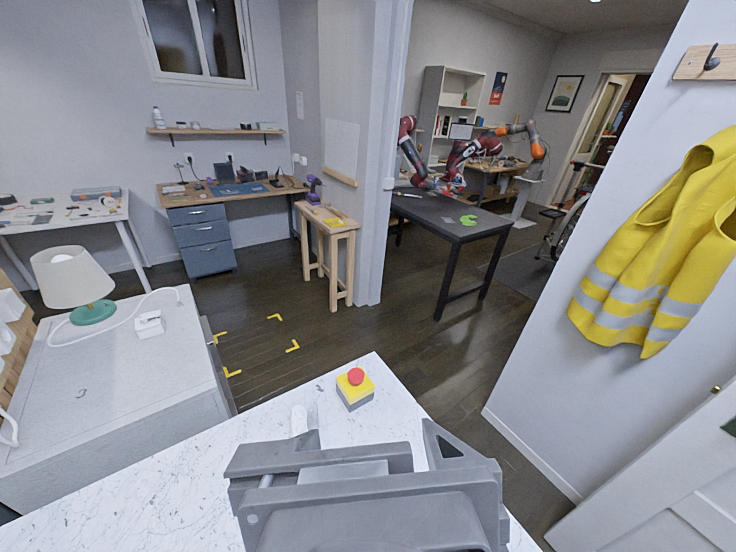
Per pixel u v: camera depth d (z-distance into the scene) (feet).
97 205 6.473
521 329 7.522
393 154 5.865
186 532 1.468
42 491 2.112
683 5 9.775
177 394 2.497
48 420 2.234
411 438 1.960
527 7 11.211
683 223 2.358
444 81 11.908
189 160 7.985
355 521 0.341
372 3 4.507
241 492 0.424
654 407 3.128
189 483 1.648
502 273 9.984
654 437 3.201
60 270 2.735
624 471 2.784
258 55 7.912
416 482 0.369
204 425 2.739
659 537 2.708
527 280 9.696
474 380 6.011
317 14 6.324
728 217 2.332
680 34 2.319
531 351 4.179
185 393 2.511
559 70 15.196
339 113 6.071
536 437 4.505
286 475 0.432
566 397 3.925
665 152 2.559
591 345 3.488
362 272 7.236
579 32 13.959
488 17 11.704
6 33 5.492
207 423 2.750
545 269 10.471
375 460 0.417
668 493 2.521
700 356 2.721
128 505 1.544
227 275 8.674
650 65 12.476
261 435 1.905
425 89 11.402
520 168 14.526
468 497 0.361
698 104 2.337
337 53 5.582
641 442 3.320
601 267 2.915
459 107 13.084
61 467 2.108
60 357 2.734
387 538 0.319
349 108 5.733
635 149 2.713
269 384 5.575
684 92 2.381
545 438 4.374
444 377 6.021
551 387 4.069
